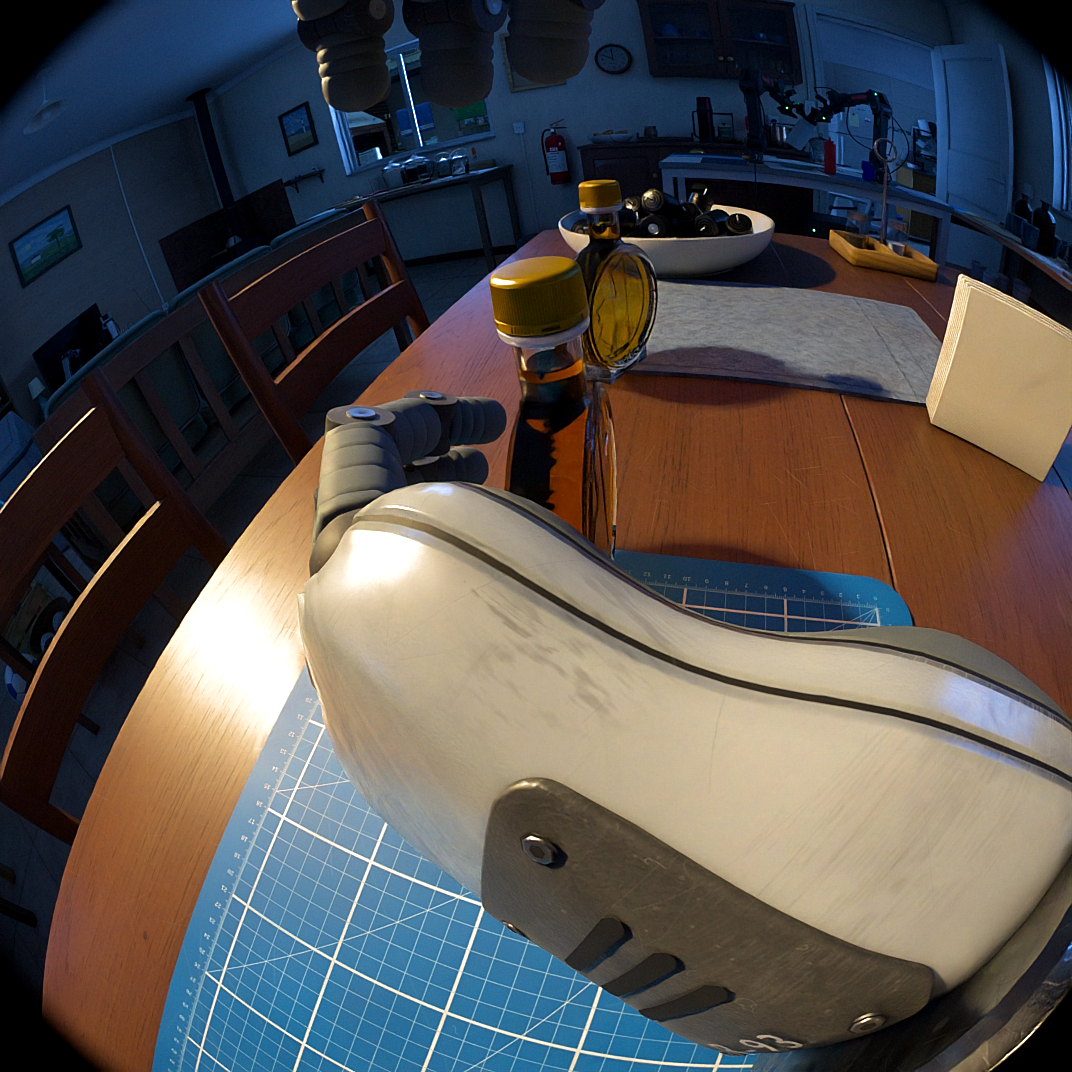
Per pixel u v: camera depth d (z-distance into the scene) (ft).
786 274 1.788
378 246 2.187
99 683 3.786
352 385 7.222
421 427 0.304
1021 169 3.615
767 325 1.374
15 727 0.693
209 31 3.894
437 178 9.710
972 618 0.616
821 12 4.363
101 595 1.070
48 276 6.426
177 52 3.982
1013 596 0.616
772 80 4.122
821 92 6.104
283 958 0.419
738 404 1.106
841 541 0.783
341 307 6.033
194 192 10.222
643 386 1.210
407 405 0.302
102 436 1.037
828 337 1.292
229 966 0.395
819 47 5.182
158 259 9.981
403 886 0.504
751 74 3.912
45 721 0.805
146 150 7.640
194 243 11.064
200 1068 0.232
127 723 0.709
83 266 7.471
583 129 8.612
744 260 1.666
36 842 2.282
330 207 10.562
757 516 0.855
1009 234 3.602
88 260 7.558
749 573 0.764
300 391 1.822
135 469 1.177
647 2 5.194
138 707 0.736
